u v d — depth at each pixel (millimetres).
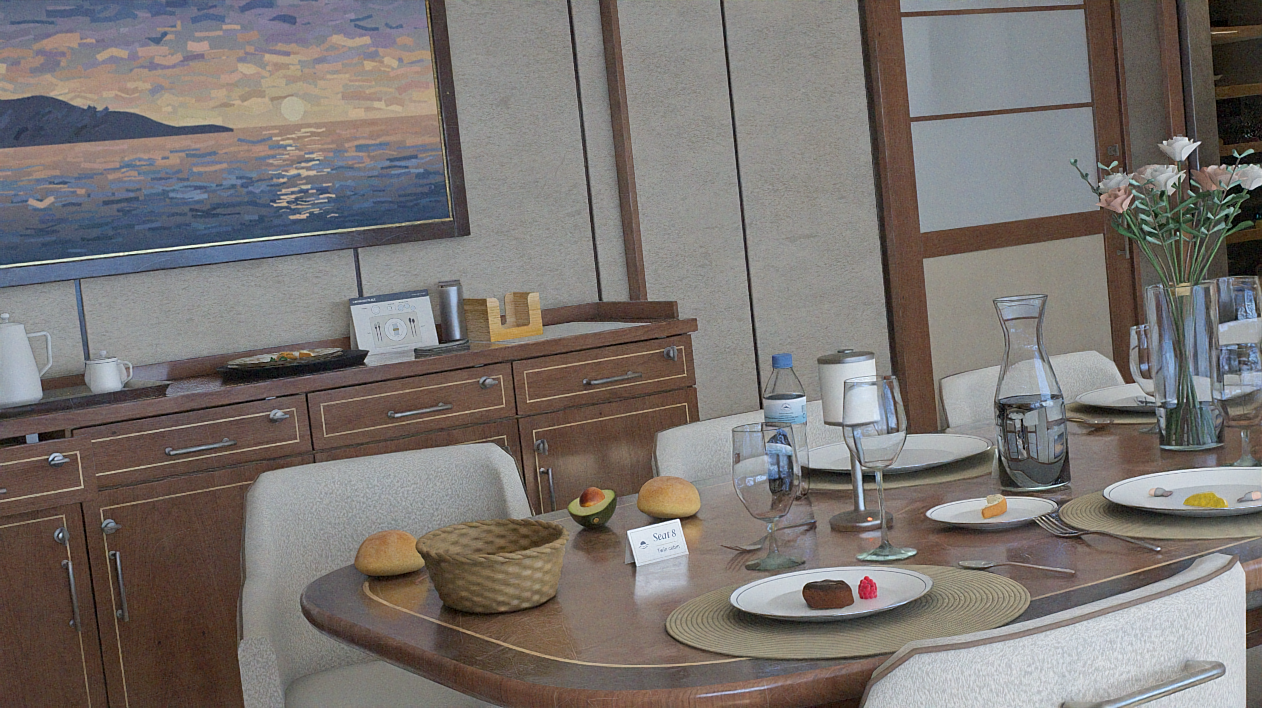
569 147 4834
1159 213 2544
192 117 4260
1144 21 5837
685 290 5045
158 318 4247
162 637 3804
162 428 3794
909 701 1437
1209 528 2038
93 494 3561
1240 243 6483
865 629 1749
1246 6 6319
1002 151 5629
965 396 3198
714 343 5102
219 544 3867
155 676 3798
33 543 3657
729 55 5108
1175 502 2168
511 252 4747
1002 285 5632
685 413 4504
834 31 5306
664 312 4580
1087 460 2585
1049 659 1460
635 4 4935
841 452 2805
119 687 3758
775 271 5211
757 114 5164
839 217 5332
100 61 4141
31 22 4056
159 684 3803
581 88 4850
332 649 2922
